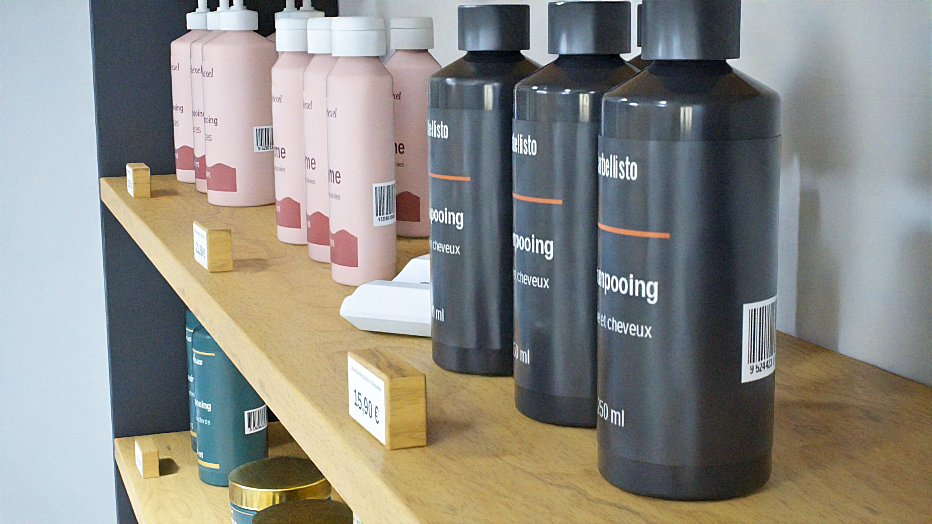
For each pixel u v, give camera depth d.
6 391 2.227
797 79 0.697
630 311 0.463
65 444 2.271
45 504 2.275
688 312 0.454
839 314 0.676
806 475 0.493
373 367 0.538
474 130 0.614
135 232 1.181
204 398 1.342
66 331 2.244
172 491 1.342
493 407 0.584
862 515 0.453
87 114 2.204
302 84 0.989
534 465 0.507
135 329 1.507
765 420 0.472
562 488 0.482
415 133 1.024
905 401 0.587
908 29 0.613
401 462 0.512
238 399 1.338
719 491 0.465
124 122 1.470
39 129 2.184
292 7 1.427
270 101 1.219
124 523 1.535
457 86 0.615
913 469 0.499
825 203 0.681
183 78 1.385
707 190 0.447
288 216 1.009
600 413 0.484
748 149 0.449
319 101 0.914
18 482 2.255
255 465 1.217
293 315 0.770
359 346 0.695
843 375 0.630
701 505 0.464
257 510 1.164
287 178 1.005
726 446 0.463
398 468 0.505
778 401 0.588
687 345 0.456
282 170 1.007
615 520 0.451
